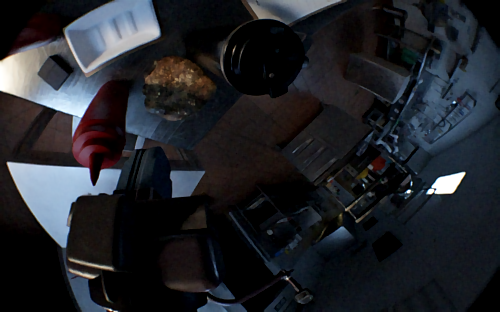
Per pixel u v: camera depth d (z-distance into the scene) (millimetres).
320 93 1998
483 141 823
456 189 1217
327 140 1956
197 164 477
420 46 1223
